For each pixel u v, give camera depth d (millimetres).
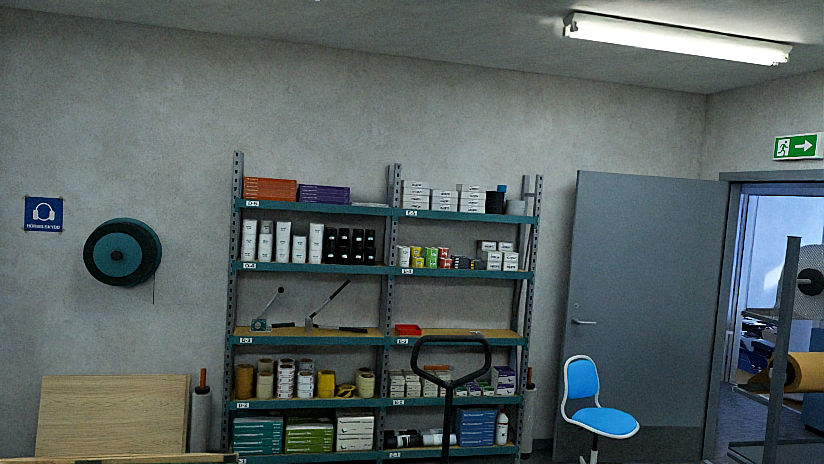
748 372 6405
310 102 3492
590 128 3933
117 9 2992
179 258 3395
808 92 3313
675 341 3887
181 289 3412
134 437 3311
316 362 3634
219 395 3514
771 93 3569
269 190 3256
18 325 3229
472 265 3580
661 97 4038
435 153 3698
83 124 3219
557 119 3872
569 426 3827
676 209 3812
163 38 3276
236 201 3198
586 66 3535
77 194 3242
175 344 3430
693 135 4123
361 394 3494
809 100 3304
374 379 3515
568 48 3156
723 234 3927
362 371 3615
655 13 2503
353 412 3569
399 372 3662
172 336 3423
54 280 3252
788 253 2301
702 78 3644
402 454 3549
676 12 2472
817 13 2371
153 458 3101
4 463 2955
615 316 3812
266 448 3374
